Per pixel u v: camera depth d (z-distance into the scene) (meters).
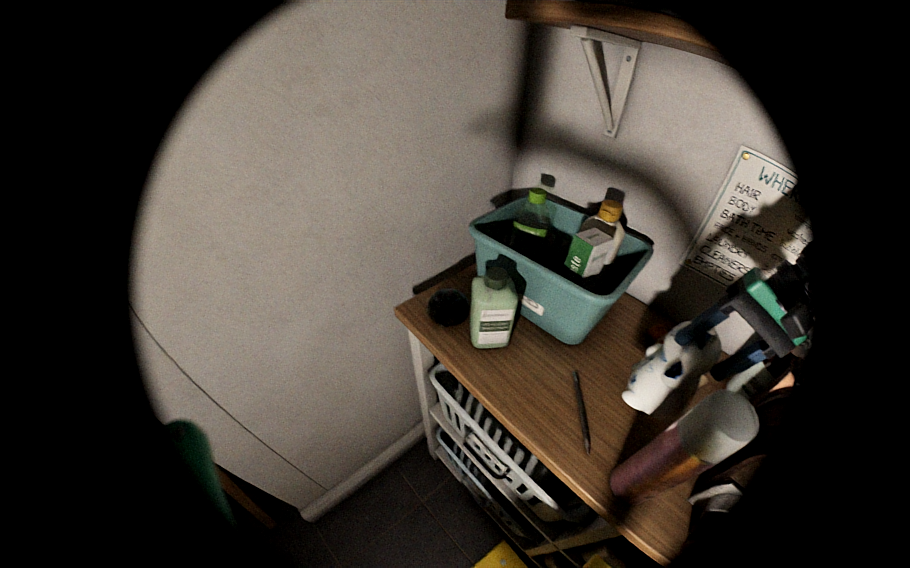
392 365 0.744
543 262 0.643
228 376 0.435
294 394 0.559
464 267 0.734
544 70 0.506
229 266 0.360
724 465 0.278
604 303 0.381
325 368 0.584
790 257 0.351
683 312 0.520
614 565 0.414
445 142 0.498
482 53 0.447
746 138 0.338
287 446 0.622
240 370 0.447
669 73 0.372
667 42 0.274
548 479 0.635
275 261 0.403
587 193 0.562
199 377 0.398
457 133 0.504
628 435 0.378
